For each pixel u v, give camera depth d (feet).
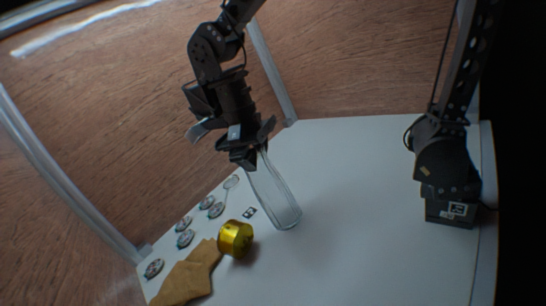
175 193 2.223
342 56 2.341
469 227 0.953
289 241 1.448
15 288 0.433
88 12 1.432
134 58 1.812
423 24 1.630
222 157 2.648
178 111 2.205
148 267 1.614
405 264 0.988
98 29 1.526
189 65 2.248
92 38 1.502
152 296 1.406
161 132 2.085
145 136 1.966
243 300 1.165
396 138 1.967
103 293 0.953
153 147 2.032
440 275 0.858
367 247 1.172
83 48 1.459
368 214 1.374
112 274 1.247
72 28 1.360
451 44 1.580
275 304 1.078
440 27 1.555
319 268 1.181
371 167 1.769
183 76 2.211
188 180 2.332
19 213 0.714
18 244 0.584
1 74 1.000
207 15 2.332
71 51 1.388
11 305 0.374
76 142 1.500
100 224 1.570
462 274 0.808
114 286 1.136
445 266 0.880
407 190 1.397
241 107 1.142
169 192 2.173
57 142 1.381
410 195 1.349
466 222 0.961
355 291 0.982
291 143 2.817
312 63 2.650
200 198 2.448
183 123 2.257
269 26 2.669
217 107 1.196
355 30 2.059
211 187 2.552
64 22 1.301
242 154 1.110
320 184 1.857
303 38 2.493
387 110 2.406
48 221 0.940
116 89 1.724
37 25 1.144
